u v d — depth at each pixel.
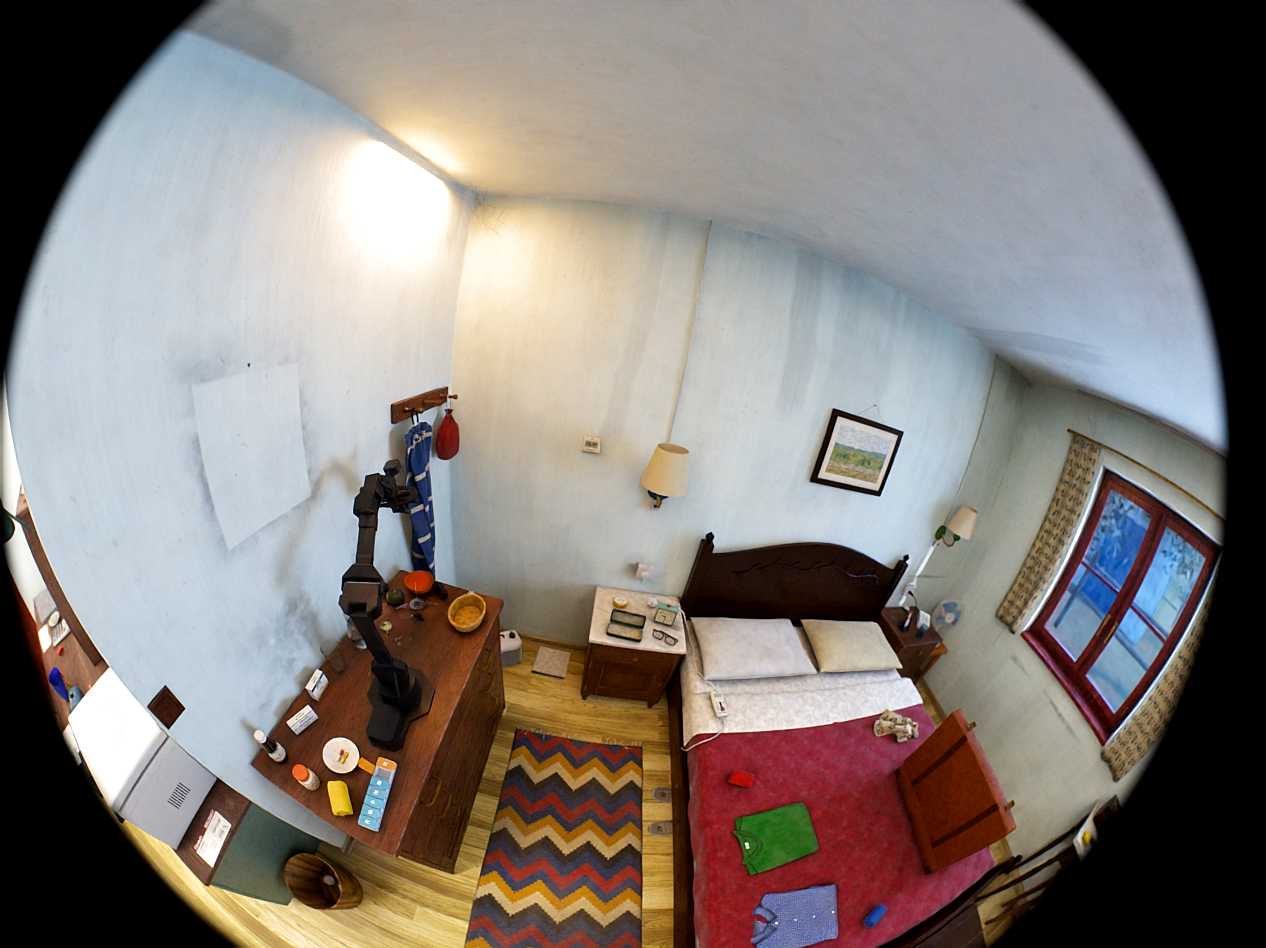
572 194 1.184
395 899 0.401
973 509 1.429
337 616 0.864
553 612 1.959
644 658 1.525
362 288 0.790
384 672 0.706
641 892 0.684
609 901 0.635
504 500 1.720
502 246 1.314
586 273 1.345
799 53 0.249
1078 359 0.543
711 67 0.358
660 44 0.318
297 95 0.245
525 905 0.566
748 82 0.375
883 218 0.695
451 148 0.754
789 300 1.319
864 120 0.348
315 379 0.702
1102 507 0.596
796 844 0.599
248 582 0.504
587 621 1.965
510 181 1.062
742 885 0.488
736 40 0.267
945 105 0.183
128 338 0.146
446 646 0.996
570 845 0.890
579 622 1.972
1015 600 1.111
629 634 1.533
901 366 1.356
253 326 0.453
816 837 0.613
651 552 1.772
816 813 0.712
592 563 1.815
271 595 0.580
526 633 2.045
